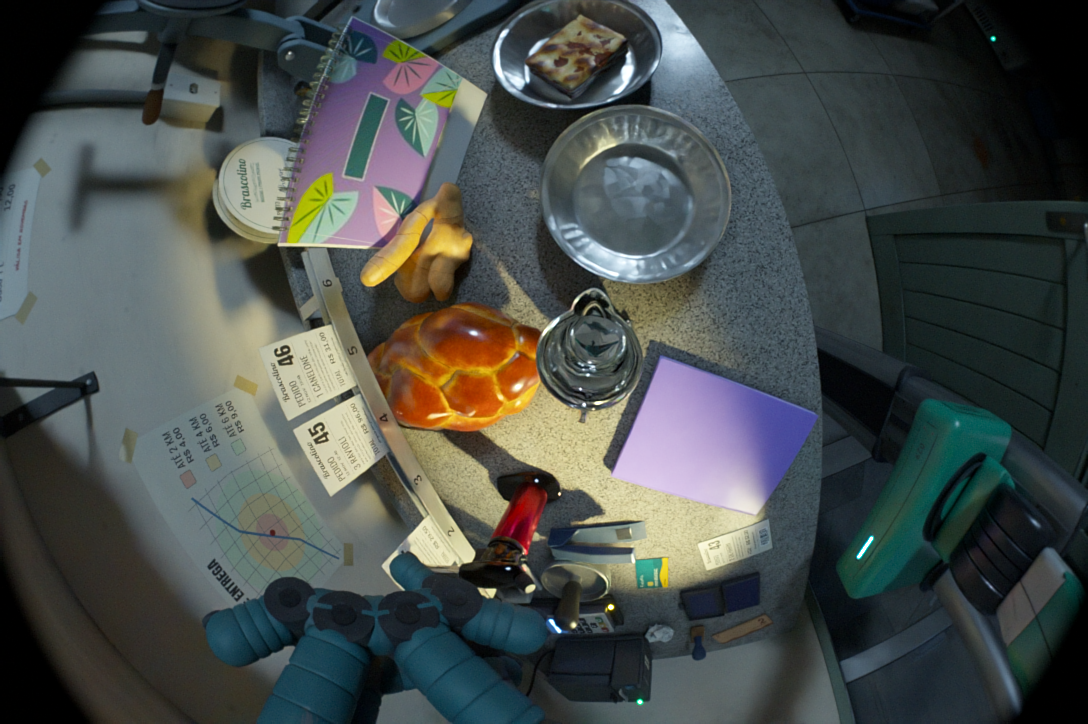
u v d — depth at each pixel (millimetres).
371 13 229
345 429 299
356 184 235
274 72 280
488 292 375
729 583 427
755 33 671
